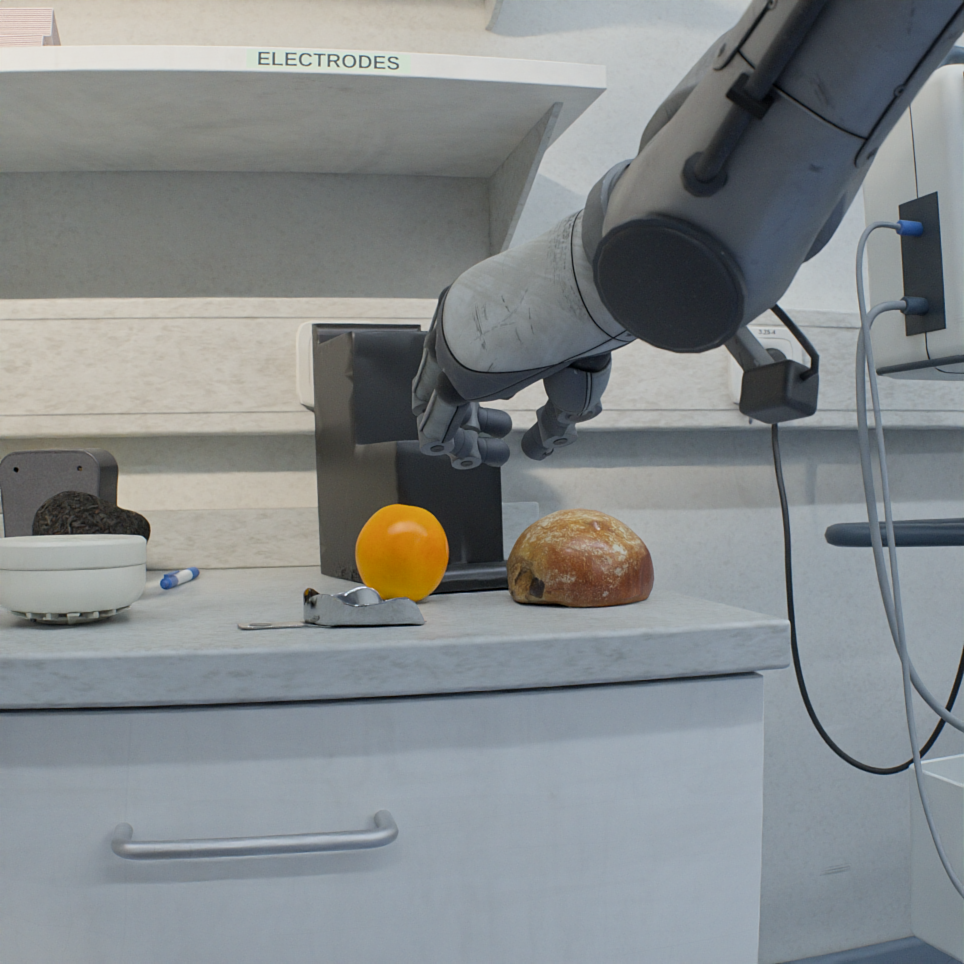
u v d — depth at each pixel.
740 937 0.654
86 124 0.958
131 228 1.121
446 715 0.617
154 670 0.572
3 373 1.034
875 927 1.296
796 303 1.279
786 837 1.269
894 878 1.302
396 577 0.759
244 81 0.875
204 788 0.588
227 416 1.080
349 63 0.870
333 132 1.022
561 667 0.619
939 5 0.251
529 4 1.216
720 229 0.322
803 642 1.276
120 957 0.576
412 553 0.758
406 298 1.182
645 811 0.641
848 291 1.295
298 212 1.158
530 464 1.208
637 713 0.641
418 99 0.937
